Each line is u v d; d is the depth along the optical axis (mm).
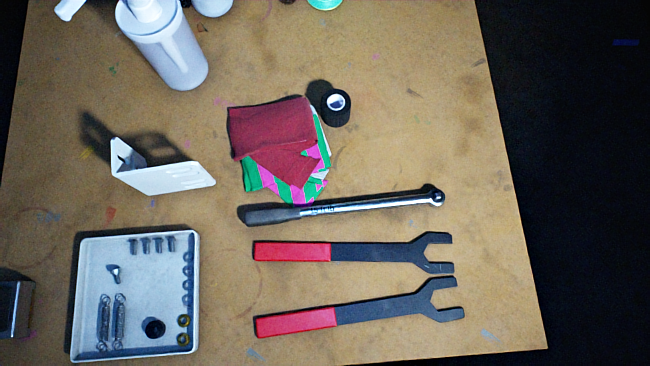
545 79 1766
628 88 1750
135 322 682
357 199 741
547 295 1517
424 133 775
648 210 1602
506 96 1746
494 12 1864
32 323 687
